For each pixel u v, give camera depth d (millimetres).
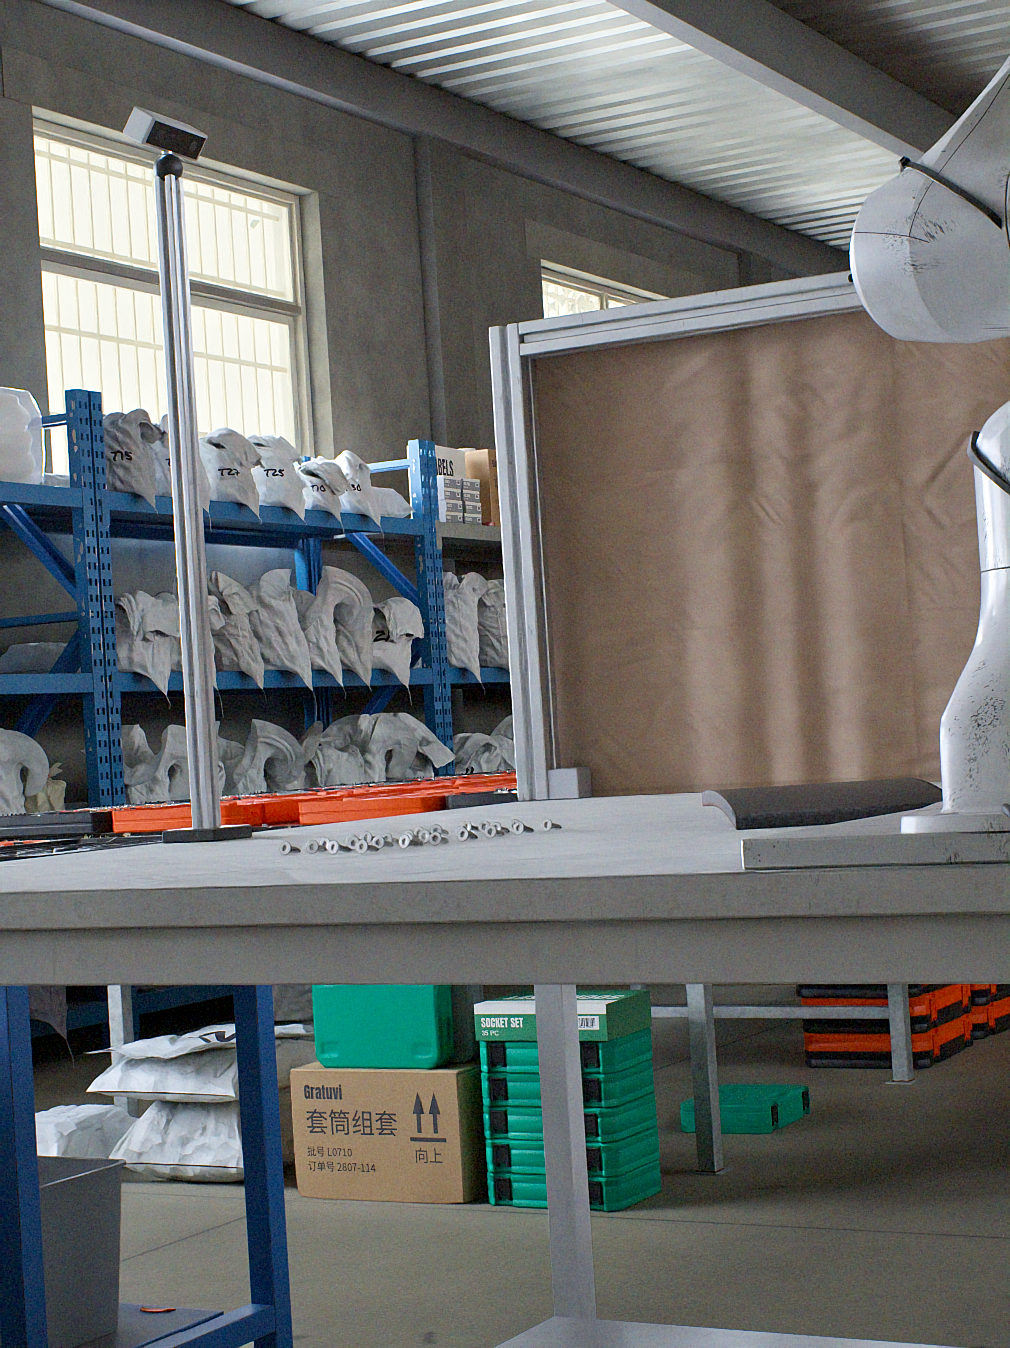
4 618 7495
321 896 1409
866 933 1252
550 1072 2759
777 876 1266
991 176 1329
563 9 9589
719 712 2704
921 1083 5740
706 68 10561
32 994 6888
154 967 1483
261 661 7992
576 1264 2745
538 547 2796
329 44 9887
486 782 5739
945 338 1391
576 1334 2670
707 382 2710
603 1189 4452
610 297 12508
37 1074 6903
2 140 8163
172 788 7584
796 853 1273
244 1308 3207
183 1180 5041
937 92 11227
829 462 2642
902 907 1232
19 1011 2809
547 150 11505
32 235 8268
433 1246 4248
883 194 1391
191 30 9001
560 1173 2754
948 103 11441
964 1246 3992
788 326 2663
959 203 1337
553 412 2815
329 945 1418
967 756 1253
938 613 2581
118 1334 3090
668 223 12747
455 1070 4617
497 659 9493
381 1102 4680
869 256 1384
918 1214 4265
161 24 8837
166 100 8991
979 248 1329
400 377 10362
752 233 13687
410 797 4675
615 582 2771
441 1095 4615
